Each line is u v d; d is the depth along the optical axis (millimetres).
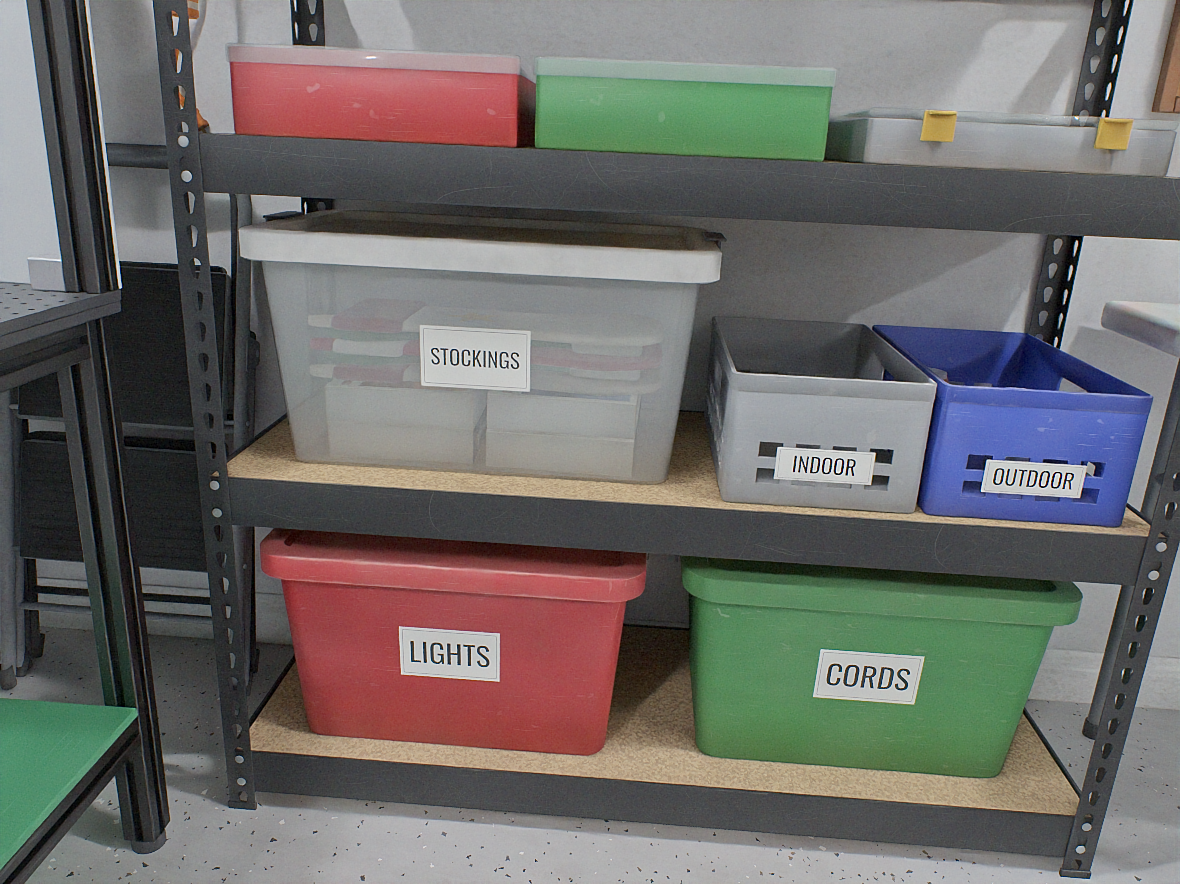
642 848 1288
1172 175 1405
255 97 1051
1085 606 1639
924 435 1119
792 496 1154
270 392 1612
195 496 1507
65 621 1772
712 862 1269
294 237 1094
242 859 1237
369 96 1045
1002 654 1235
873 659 1251
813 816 1271
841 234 1465
